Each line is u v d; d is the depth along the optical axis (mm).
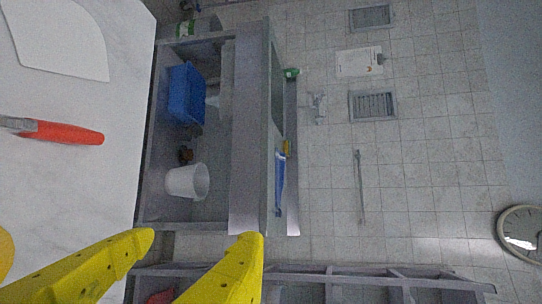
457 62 1967
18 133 309
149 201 1611
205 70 2385
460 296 1409
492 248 1672
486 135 1820
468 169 1794
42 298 81
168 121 1832
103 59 422
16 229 305
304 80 2175
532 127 1783
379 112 1988
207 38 1752
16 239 305
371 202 1865
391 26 2115
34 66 327
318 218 1909
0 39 306
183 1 2457
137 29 504
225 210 2058
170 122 1854
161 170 1733
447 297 1572
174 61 1944
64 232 352
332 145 2008
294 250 1892
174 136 1891
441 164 1833
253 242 97
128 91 473
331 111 2070
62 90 358
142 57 513
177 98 1817
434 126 1898
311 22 2283
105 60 425
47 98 339
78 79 381
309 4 2326
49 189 336
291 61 2237
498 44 1941
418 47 2050
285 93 2133
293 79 2174
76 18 382
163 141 1768
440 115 1907
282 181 1719
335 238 1857
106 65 427
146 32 528
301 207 1949
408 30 2097
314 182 1972
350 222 1862
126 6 479
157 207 1679
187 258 2031
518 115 1813
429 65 2003
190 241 2057
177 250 2061
